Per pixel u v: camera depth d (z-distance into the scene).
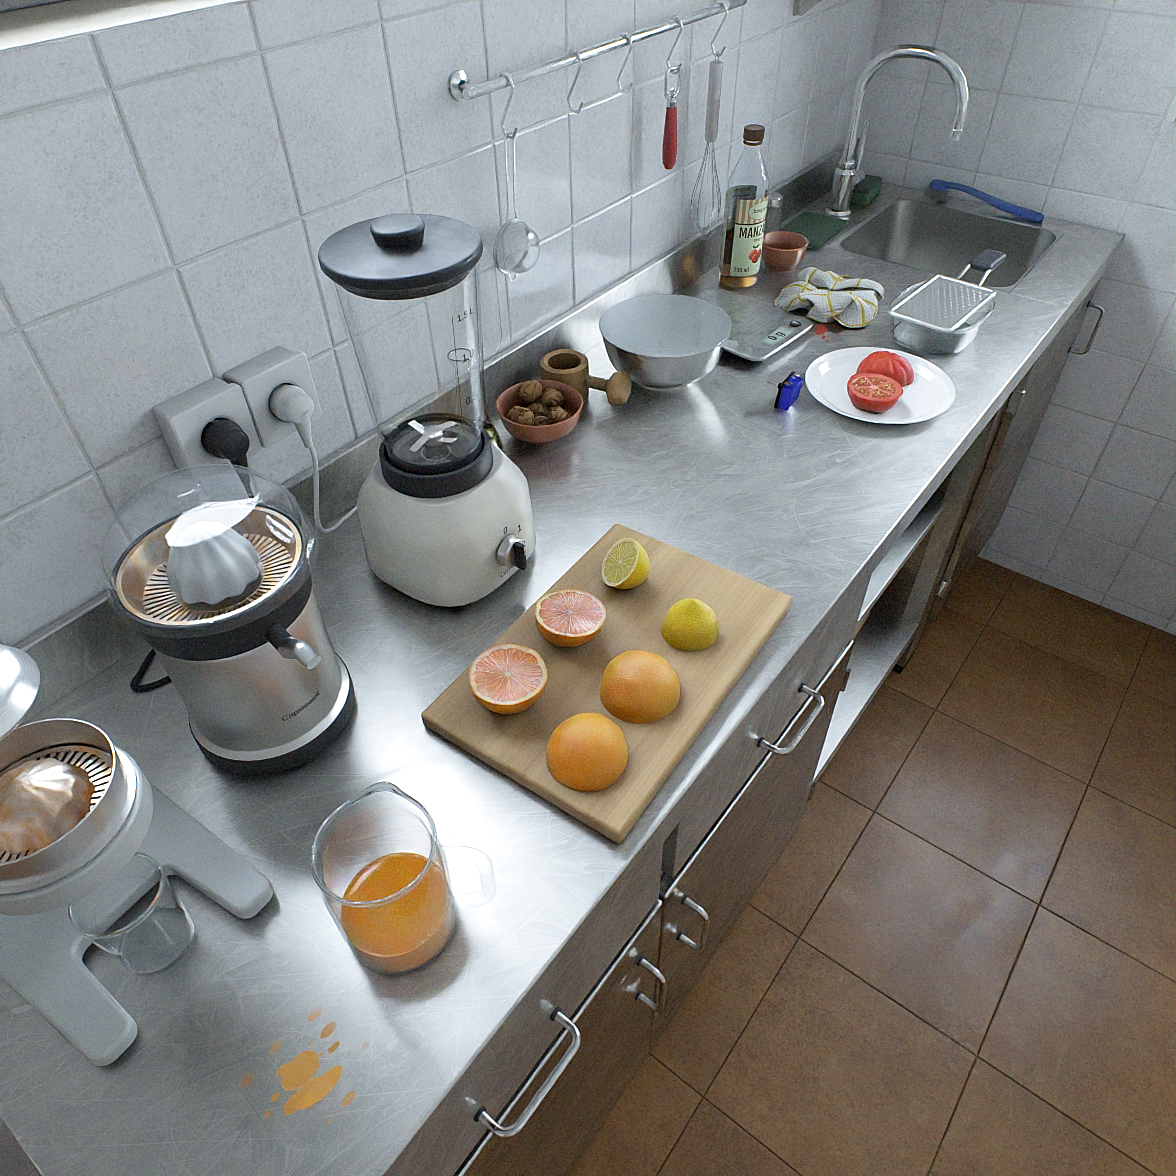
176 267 0.822
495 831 0.776
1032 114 1.700
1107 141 1.649
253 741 0.791
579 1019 0.886
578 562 1.005
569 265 1.299
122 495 0.874
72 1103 0.624
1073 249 1.652
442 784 0.813
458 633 0.954
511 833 0.774
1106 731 1.927
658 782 0.788
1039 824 1.763
